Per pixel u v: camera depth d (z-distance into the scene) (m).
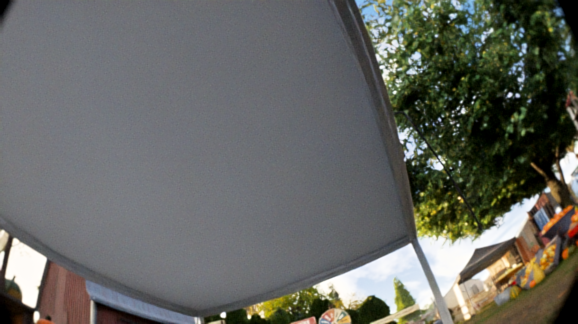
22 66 0.353
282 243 0.994
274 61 0.506
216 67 0.490
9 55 0.322
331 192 0.829
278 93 0.558
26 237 0.696
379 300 10.782
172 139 0.582
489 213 8.129
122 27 0.387
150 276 1.034
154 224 0.781
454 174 7.243
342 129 0.660
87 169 0.581
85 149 0.540
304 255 1.106
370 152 0.738
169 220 0.779
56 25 0.334
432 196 7.845
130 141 0.559
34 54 0.350
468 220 9.009
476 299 9.603
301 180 0.762
